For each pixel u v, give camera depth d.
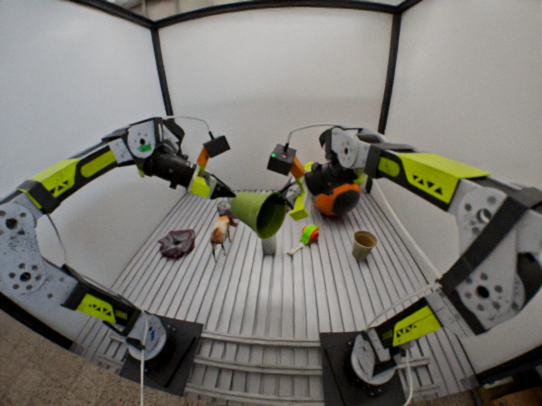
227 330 0.465
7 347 0.809
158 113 0.815
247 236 0.793
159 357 0.328
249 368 0.367
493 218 0.092
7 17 0.167
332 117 0.862
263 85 0.804
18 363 0.749
